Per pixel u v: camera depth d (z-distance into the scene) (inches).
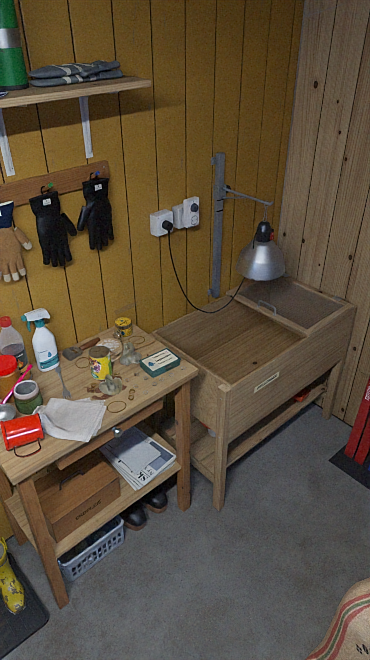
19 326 66.84
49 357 68.35
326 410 105.72
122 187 68.29
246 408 77.98
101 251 70.72
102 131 62.41
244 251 78.45
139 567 79.89
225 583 77.54
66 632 71.86
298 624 72.36
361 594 58.09
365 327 92.01
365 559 80.52
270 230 75.40
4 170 56.14
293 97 84.15
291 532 84.73
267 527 85.58
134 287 78.57
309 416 107.90
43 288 66.76
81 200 64.76
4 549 73.55
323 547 82.36
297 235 95.74
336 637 61.61
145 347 73.85
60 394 65.36
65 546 69.44
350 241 87.12
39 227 60.13
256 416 81.75
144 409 66.63
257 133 82.00
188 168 75.03
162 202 74.49
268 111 81.48
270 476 94.62
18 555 81.88
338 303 90.23
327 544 82.79
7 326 61.98
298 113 84.93
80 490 71.12
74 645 70.41
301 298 97.72
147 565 80.15
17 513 73.99
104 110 61.32
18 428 55.98
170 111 68.14
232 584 77.39
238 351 98.37
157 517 87.50
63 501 69.60
